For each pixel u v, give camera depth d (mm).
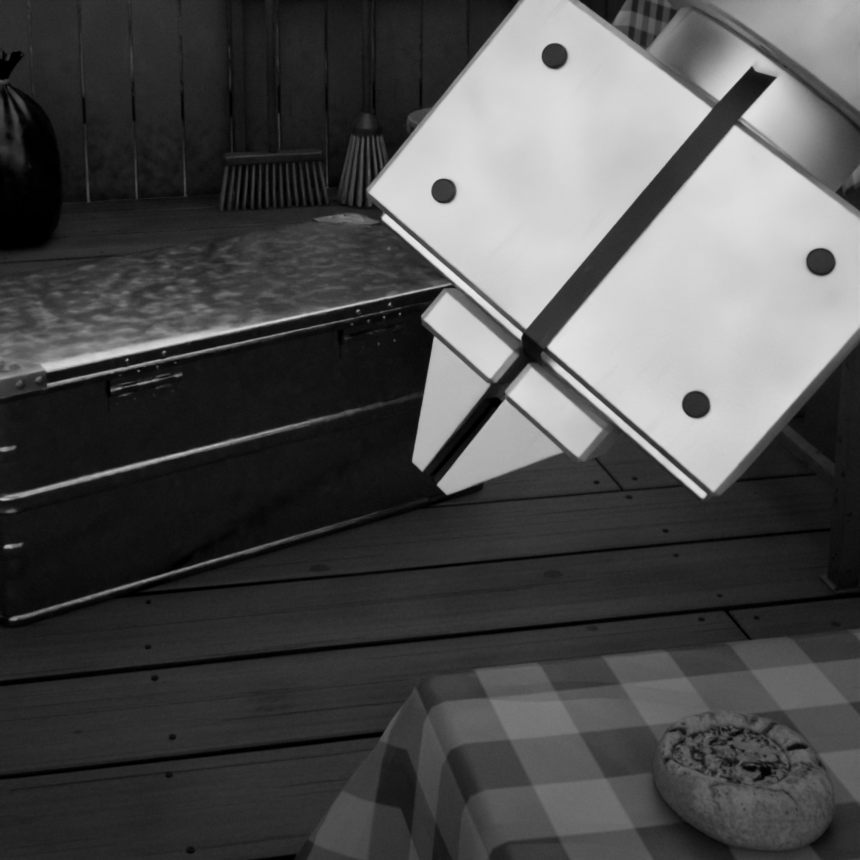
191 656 1891
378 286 2208
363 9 3862
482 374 367
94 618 1984
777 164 334
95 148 3983
